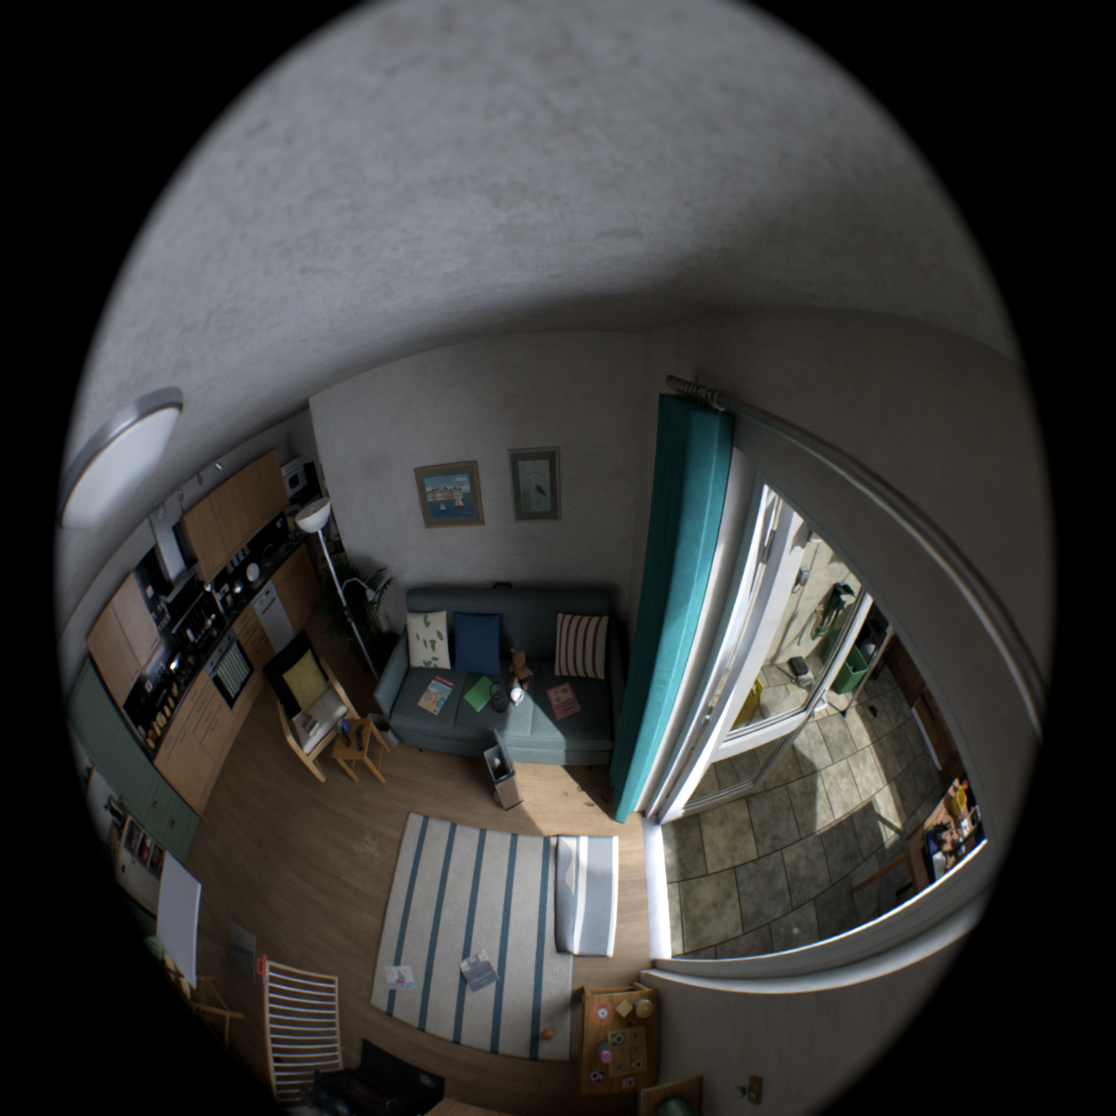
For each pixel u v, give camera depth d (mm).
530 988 1023
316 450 3369
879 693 2027
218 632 1874
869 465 257
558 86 55
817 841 1318
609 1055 449
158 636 973
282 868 1193
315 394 1675
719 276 352
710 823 1715
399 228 187
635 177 147
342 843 1549
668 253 314
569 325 1329
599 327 1404
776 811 1629
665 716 1248
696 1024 393
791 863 1292
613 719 1992
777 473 519
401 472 2048
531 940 1262
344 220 128
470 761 2221
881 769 1436
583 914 1375
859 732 1821
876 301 138
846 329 235
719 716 1111
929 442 132
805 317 325
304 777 1866
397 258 257
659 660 1020
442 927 1269
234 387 352
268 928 747
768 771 1619
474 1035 741
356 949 987
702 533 773
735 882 1349
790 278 241
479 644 2256
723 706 1083
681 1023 471
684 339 955
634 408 1777
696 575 836
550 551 2323
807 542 717
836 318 249
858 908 730
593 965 1130
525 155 122
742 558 833
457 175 132
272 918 833
